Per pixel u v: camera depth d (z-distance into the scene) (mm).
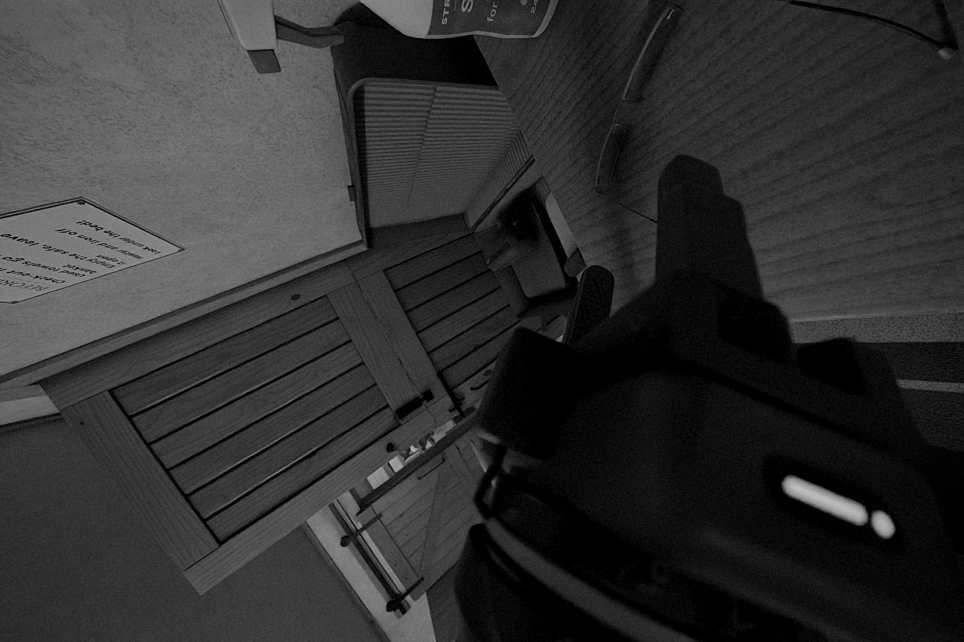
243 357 861
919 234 133
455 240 1239
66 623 737
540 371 75
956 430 602
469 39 407
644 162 231
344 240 892
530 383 73
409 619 2301
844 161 143
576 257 661
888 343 638
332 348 983
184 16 231
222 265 645
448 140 551
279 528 851
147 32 227
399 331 1085
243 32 144
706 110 181
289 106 364
